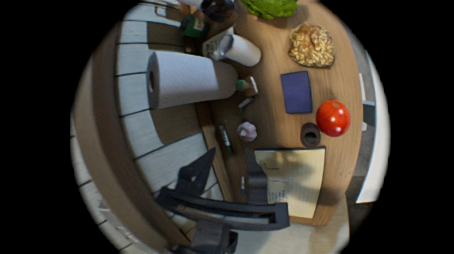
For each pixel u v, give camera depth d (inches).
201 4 5.93
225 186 18.63
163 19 8.53
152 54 5.38
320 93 7.06
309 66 6.78
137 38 6.83
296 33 5.49
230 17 7.56
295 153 9.91
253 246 11.49
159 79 5.34
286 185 11.63
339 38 3.69
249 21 7.86
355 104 5.05
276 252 9.31
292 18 5.36
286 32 6.50
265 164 12.73
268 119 11.25
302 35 5.05
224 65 10.05
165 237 2.87
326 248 6.01
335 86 5.91
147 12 6.12
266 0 3.57
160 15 7.88
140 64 8.19
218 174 17.36
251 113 12.31
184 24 9.95
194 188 4.72
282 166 11.31
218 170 17.39
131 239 2.70
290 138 10.32
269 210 3.14
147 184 9.26
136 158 8.76
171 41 10.66
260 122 11.98
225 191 18.59
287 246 9.64
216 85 9.55
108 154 2.04
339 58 4.64
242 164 15.92
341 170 7.19
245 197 18.33
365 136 20.01
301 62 6.64
